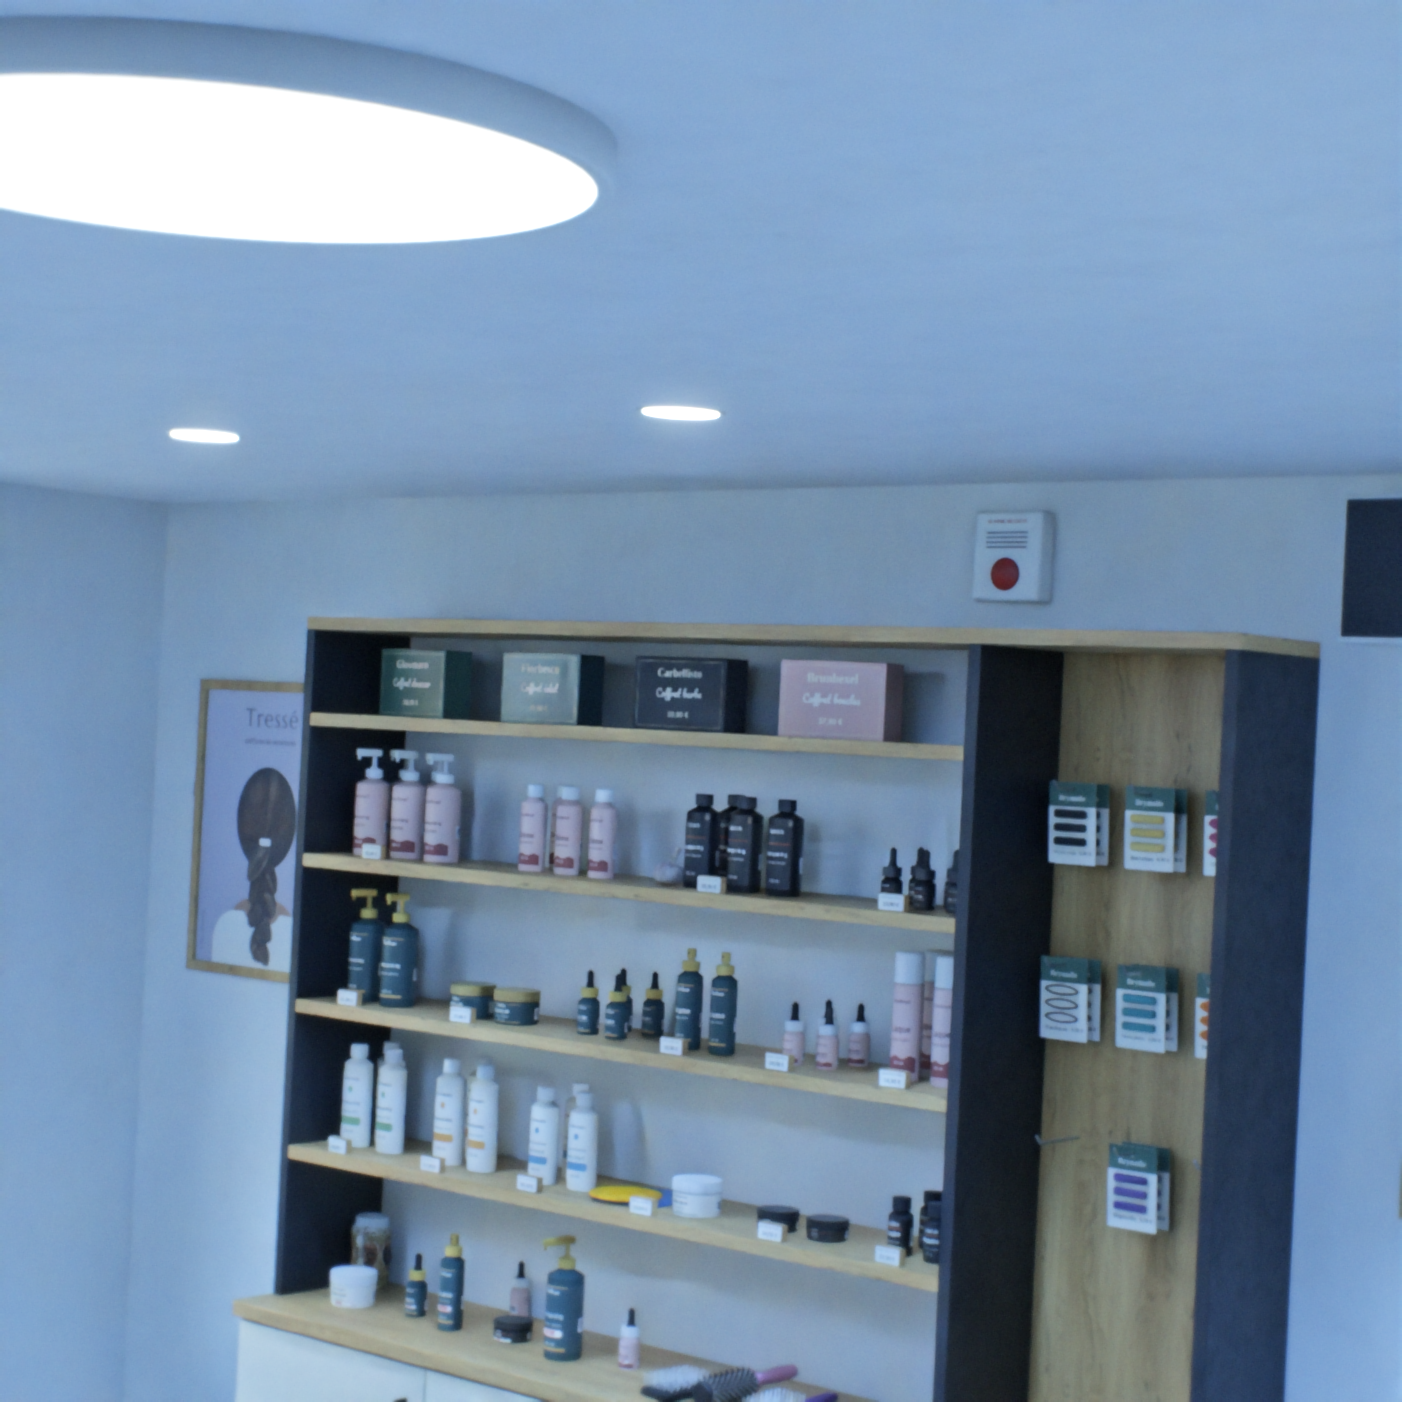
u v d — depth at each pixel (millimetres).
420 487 5106
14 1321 5581
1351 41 1613
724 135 1953
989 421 3610
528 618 5133
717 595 4839
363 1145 5130
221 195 2090
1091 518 4348
